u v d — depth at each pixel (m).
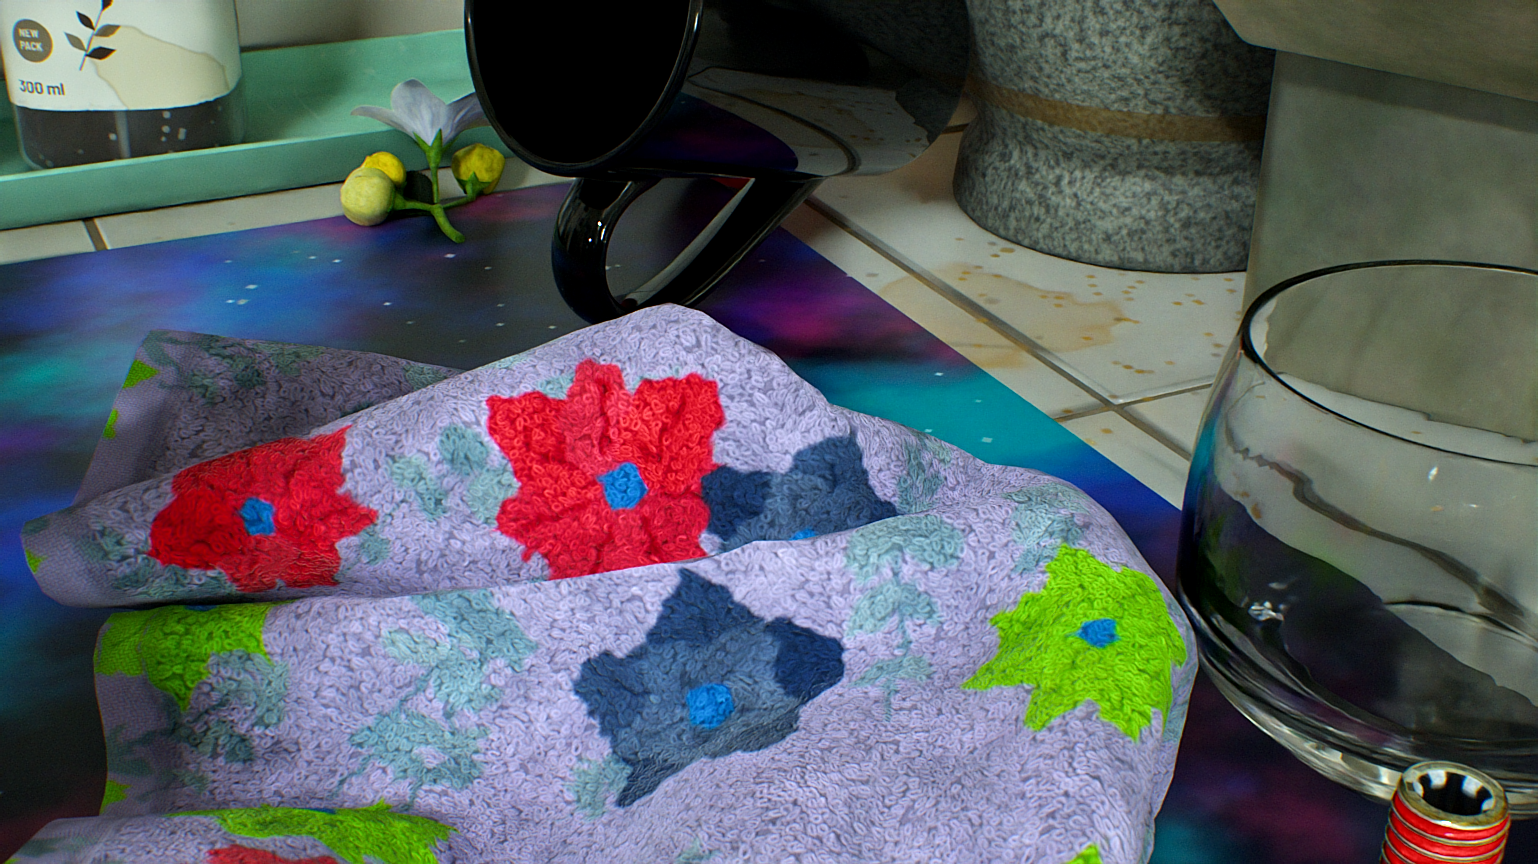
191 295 0.483
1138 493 0.393
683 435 0.304
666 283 0.471
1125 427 0.425
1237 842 0.290
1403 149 0.406
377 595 0.298
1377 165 0.411
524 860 0.277
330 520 0.299
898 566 0.283
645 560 0.307
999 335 0.471
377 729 0.296
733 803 0.257
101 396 0.428
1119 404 0.438
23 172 0.565
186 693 0.297
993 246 0.528
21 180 0.518
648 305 0.462
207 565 0.302
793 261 0.511
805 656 0.286
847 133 0.460
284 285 0.491
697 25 0.399
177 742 0.297
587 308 0.449
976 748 0.257
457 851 0.275
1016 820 0.244
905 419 0.423
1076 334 0.472
